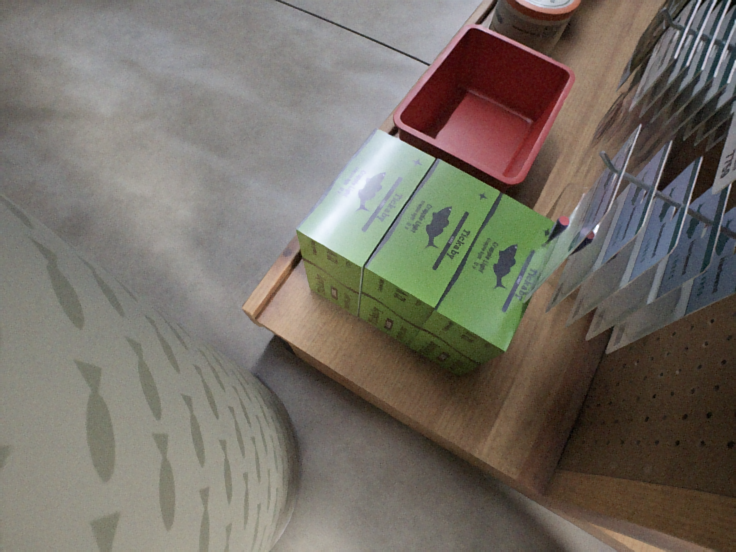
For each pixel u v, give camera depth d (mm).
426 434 572
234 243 711
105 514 108
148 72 849
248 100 826
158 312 261
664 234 247
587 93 714
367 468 593
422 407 512
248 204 739
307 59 873
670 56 293
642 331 310
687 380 352
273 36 897
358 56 881
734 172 173
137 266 689
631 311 296
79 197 733
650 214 291
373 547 555
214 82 842
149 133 790
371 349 535
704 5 324
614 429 420
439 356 498
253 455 303
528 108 666
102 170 756
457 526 568
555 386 526
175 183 750
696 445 302
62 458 96
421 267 393
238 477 251
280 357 646
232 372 371
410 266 392
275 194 748
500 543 561
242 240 714
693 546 267
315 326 543
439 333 426
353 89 845
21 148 769
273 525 382
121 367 145
